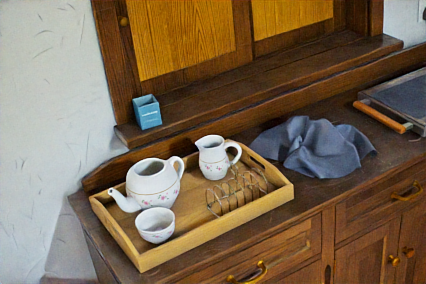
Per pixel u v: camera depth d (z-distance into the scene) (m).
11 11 1.325
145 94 1.712
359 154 1.608
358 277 1.712
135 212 1.487
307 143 1.676
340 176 1.537
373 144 1.654
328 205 1.458
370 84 1.973
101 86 1.533
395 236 1.718
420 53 2.069
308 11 1.919
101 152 1.620
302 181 1.540
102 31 1.451
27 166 1.520
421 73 1.915
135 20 1.598
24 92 1.429
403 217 1.696
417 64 2.073
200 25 1.710
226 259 1.377
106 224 1.435
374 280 1.773
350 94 1.926
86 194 1.594
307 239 1.511
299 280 1.562
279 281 1.519
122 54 1.508
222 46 1.781
